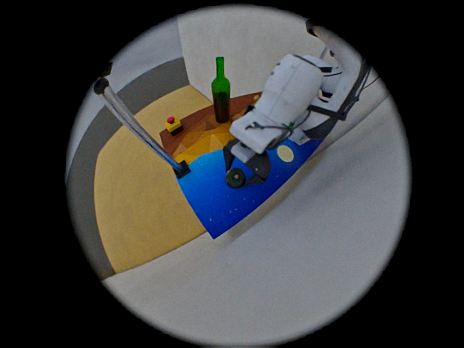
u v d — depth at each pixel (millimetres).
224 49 556
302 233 125
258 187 355
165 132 404
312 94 90
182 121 431
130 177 1169
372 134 99
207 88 1557
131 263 671
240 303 55
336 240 63
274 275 81
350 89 53
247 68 639
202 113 455
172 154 369
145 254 825
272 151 408
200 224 1108
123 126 1553
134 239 864
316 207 156
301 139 439
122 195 1046
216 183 347
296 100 101
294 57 58
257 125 136
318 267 52
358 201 70
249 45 387
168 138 393
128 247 776
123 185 1103
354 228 52
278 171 381
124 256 674
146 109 1762
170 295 84
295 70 70
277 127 122
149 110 1738
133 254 758
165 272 236
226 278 117
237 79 854
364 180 78
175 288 112
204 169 360
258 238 215
